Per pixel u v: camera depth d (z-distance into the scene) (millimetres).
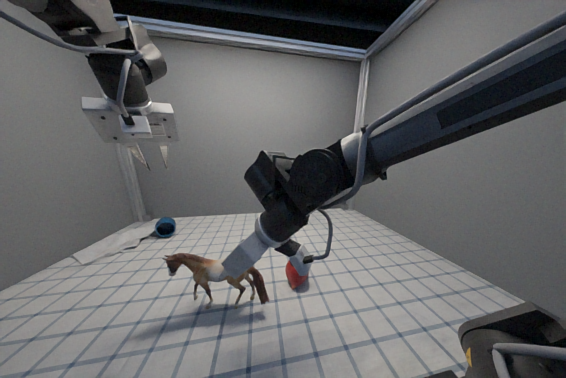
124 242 632
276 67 841
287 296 406
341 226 829
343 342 305
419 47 622
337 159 150
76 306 376
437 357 282
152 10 1043
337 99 940
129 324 336
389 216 800
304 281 456
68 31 206
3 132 432
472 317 354
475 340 150
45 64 525
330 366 269
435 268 513
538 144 367
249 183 232
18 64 465
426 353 288
